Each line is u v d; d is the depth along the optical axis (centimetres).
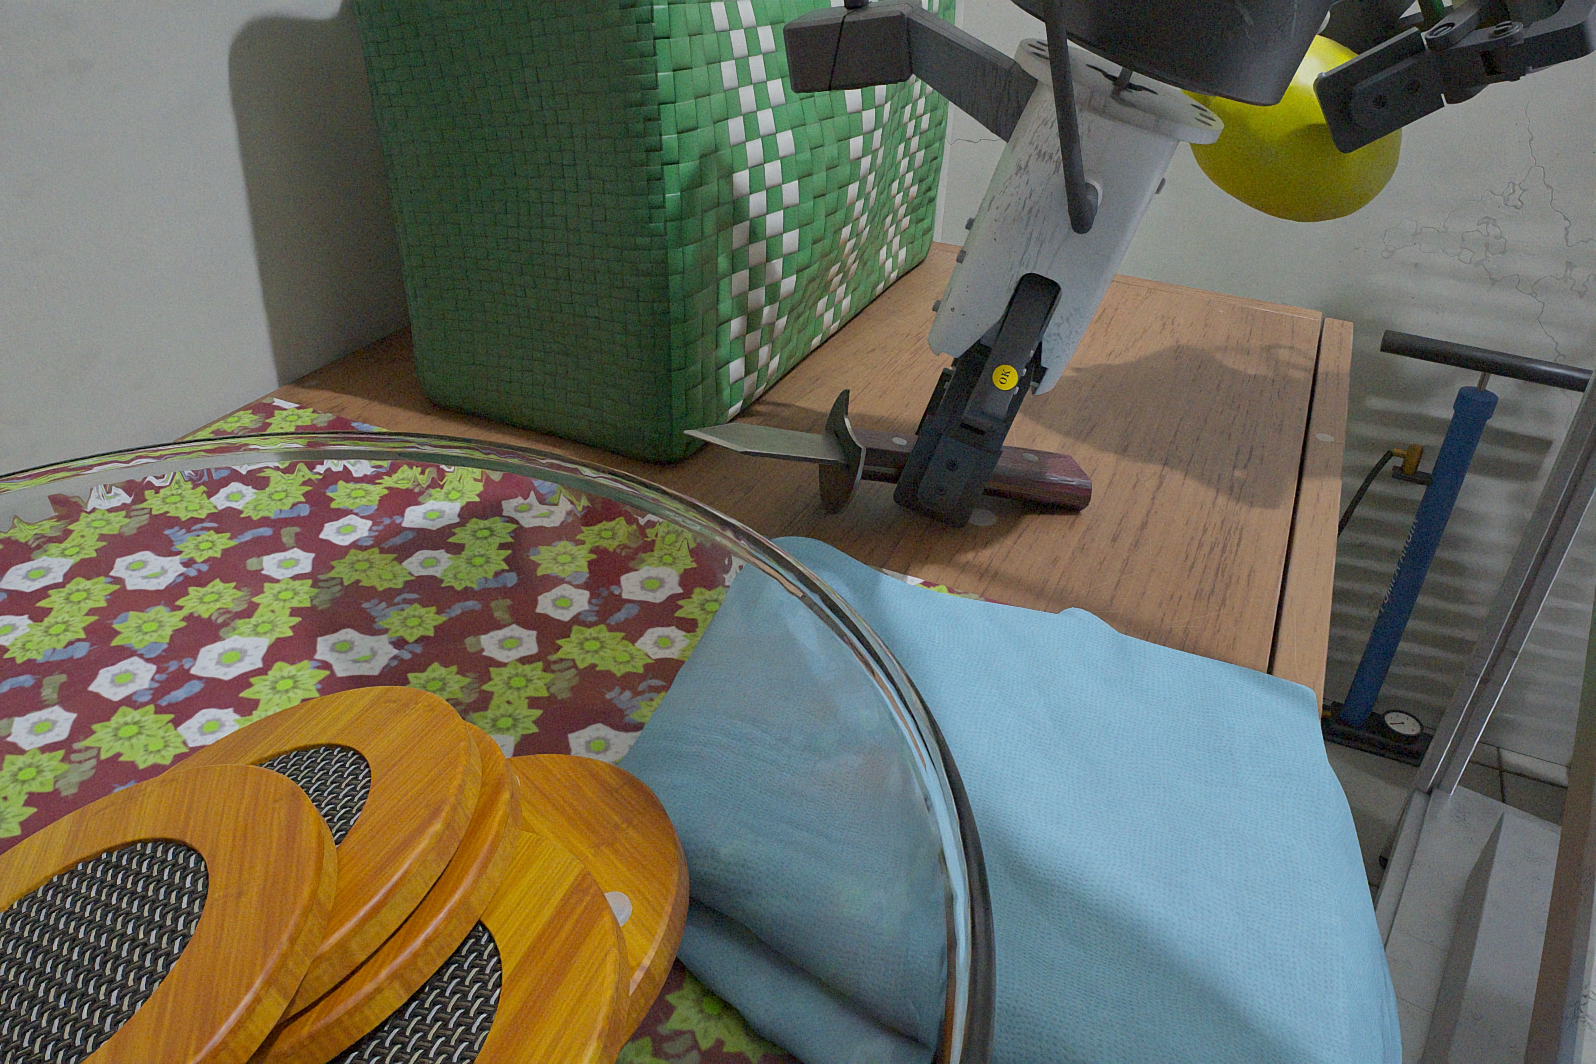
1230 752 34.6
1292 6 32.1
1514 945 95.3
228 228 50.6
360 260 58.6
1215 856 30.8
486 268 48.9
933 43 37.3
